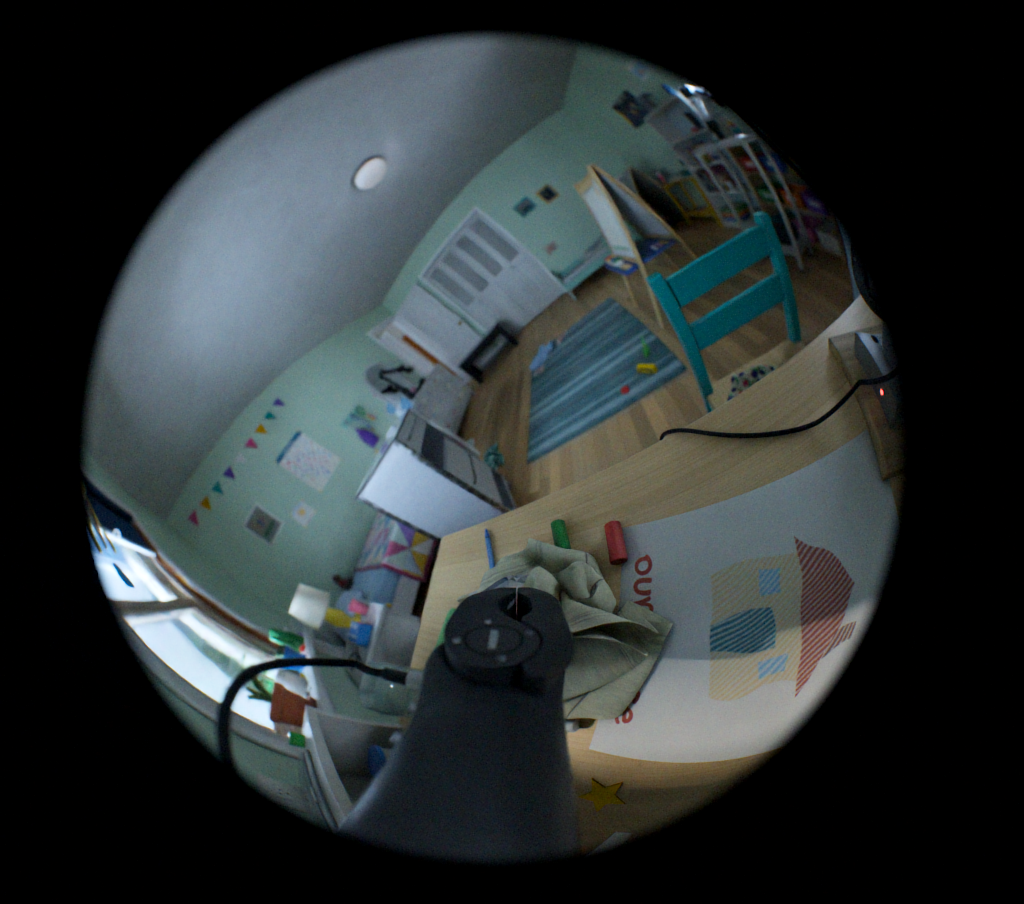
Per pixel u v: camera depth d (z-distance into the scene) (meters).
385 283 3.359
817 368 0.083
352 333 3.246
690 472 0.186
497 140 1.491
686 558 0.149
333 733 0.142
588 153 1.660
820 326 0.305
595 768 0.069
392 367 3.490
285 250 0.964
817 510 0.065
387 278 3.261
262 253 0.778
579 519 0.266
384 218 1.737
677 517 0.175
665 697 0.088
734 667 0.064
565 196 2.322
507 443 2.135
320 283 1.745
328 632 1.285
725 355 0.818
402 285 3.705
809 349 0.092
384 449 1.084
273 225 0.674
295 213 0.753
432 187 1.823
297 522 1.804
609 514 0.238
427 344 4.483
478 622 0.107
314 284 1.661
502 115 0.966
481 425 2.905
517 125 1.275
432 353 4.620
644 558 0.180
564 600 0.189
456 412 3.431
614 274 2.416
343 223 1.291
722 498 0.148
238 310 0.923
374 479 1.059
